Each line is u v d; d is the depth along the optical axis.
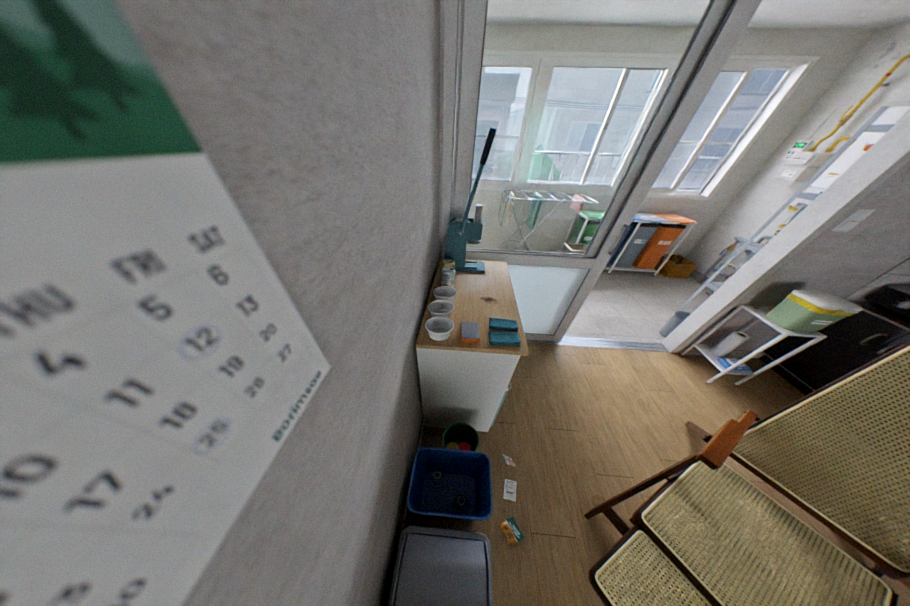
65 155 0.091
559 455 1.311
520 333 0.910
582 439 1.384
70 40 0.090
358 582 0.496
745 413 0.977
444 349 0.853
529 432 1.409
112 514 0.113
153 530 0.130
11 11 0.078
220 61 0.145
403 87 0.498
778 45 1.908
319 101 0.238
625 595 0.684
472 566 0.718
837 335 1.512
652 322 2.300
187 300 0.136
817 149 2.079
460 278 1.247
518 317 0.990
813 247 1.285
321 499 0.313
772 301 1.549
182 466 0.141
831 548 0.784
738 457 0.979
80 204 0.095
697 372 1.813
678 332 1.915
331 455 0.330
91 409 0.103
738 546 0.775
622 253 2.947
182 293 0.133
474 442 1.217
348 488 0.399
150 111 0.113
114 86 0.101
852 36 1.850
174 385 0.133
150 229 0.117
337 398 0.332
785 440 0.905
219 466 0.164
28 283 0.085
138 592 0.125
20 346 0.085
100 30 0.096
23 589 0.090
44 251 0.088
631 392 1.652
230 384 0.167
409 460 1.045
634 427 1.451
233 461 0.175
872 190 1.078
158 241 0.121
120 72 0.103
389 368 0.586
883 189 1.078
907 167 1.017
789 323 1.343
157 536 0.132
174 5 0.121
